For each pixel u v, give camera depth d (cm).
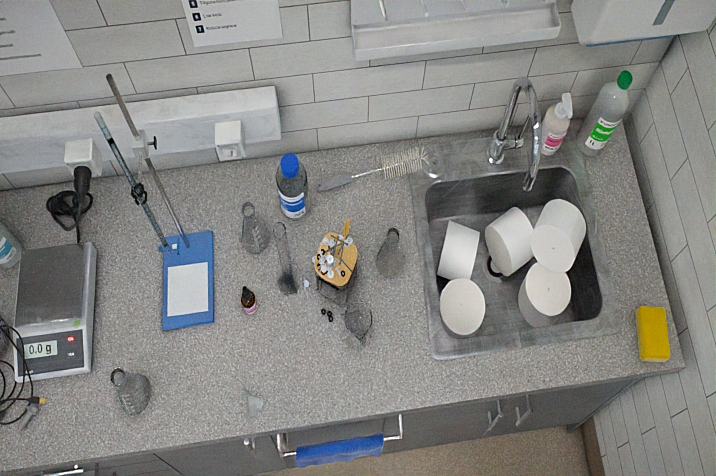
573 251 170.9
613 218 178.1
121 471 192.2
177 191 178.3
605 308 169.1
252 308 163.8
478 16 147.8
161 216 175.7
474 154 183.7
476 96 173.8
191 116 154.8
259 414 158.5
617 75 175.1
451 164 182.5
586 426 243.7
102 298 167.7
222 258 172.0
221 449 186.9
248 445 165.6
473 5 143.6
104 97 153.6
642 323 164.2
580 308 183.4
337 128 176.7
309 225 175.7
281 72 155.2
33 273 162.1
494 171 182.0
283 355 163.6
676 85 165.6
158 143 160.9
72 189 177.9
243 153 160.2
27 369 157.4
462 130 186.0
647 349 161.7
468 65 162.9
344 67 156.9
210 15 137.4
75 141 154.8
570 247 170.8
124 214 175.7
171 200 177.4
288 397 160.1
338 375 162.1
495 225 182.9
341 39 148.9
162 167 180.0
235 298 168.3
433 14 144.1
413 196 178.7
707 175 155.3
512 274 190.4
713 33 148.8
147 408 158.5
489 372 163.1
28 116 153.9
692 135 160.2
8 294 167.5
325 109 169.2
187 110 155.3
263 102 156.5
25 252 164.0
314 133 177.1
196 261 170.3
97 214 175.6
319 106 167.8
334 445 166.4
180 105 155.7
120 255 171.7
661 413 186.3
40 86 147.6
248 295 160.3
